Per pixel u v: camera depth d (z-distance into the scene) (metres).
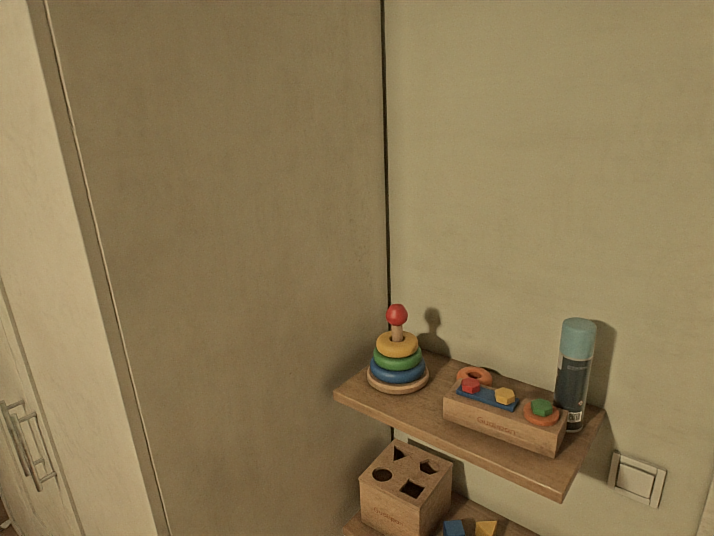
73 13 0.504
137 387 0.644
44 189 0.608
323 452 1.002
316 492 1.010
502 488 1.054
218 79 0.653
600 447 0.879
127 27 0.549
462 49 0.825
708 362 0.726
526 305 0.890
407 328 1.092
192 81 0.625
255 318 0.787
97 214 0.563
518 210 0.847
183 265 0.665
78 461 0.927
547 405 0.761
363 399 0.911
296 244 0.829
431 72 0.873
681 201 0.688
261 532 0.896
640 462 0.831
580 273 0.810
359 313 1.011
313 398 0.943
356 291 0.988
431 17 0.842
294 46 0.745
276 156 0.758
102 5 0.525
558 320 0.860
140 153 0.589
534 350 0.907
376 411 0.879
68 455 0.967
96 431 0.783
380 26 0.893
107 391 0.660
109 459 0.784
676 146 0.673
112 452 0.761
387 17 0.895
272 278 0.800
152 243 0.623
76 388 0.782
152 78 0.583
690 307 0.721
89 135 0.540
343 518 1.112
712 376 0.728
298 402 0.910
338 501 1.082
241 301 0.757
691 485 0.795
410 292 1.055
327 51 0.801
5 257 0.826
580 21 0.701
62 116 0.517
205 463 0.760
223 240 0.709
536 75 0.762
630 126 0.701
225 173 0.690
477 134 0.853
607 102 0.711
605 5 0.676
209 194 0.676
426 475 1.031
